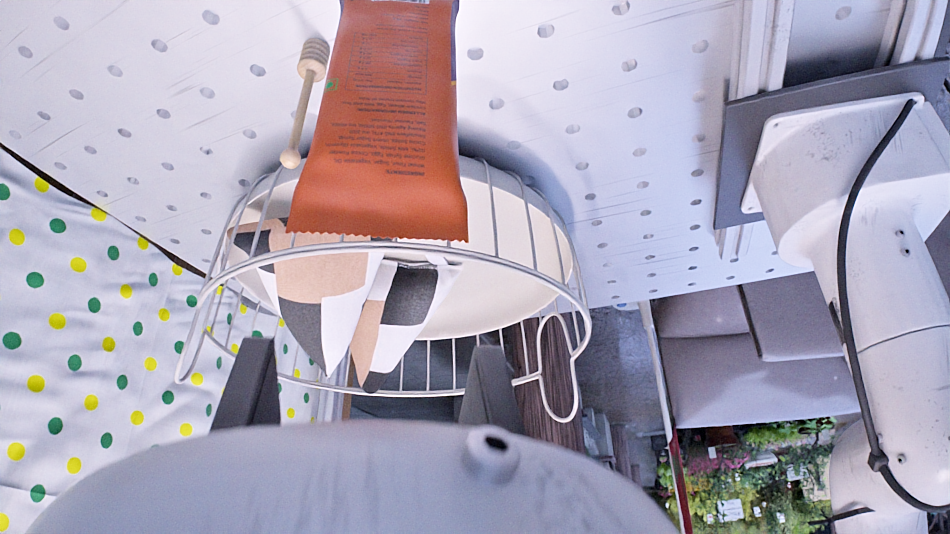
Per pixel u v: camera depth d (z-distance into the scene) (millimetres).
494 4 319
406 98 228
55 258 463
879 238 309
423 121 222
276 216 523
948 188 304
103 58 344
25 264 436
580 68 364
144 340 555
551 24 344
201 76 365
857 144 323
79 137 416
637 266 630
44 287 447
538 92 385
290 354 797
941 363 261
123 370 518
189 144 431
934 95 322
